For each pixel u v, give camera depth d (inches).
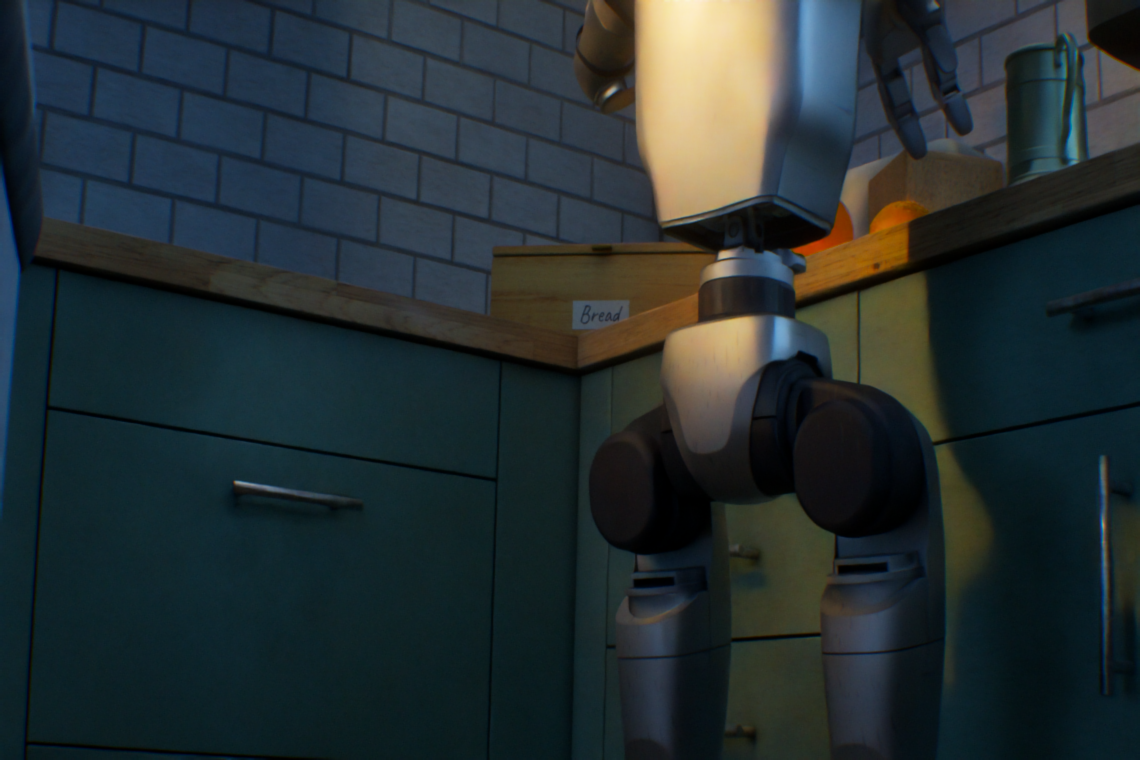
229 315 69.77
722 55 51.72
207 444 68.50
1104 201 52.91
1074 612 53.01
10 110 15.98
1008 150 60.05
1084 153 58.73
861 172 78.87
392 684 72.82
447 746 74.24
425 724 73.65
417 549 74.40
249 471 69.59
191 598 67.29
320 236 99.07
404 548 73.98
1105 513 50.37
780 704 65.45
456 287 104.89
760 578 67.42
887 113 63.09
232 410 69.39
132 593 65.69
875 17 61.15
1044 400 55.15
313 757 69.99
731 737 65.63
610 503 54.47
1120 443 52.09
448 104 105.99
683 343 51.98
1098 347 53.30
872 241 62.68
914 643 47.83
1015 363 56.49
